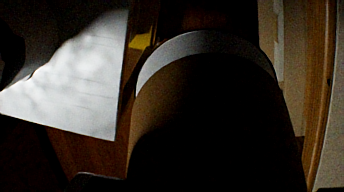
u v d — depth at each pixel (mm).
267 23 705
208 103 73
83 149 1492
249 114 70
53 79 467
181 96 79
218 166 57
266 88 85
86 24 417
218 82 80
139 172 68
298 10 458
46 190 1352
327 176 303
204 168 57
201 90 78
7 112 510
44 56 419
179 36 113
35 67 426
